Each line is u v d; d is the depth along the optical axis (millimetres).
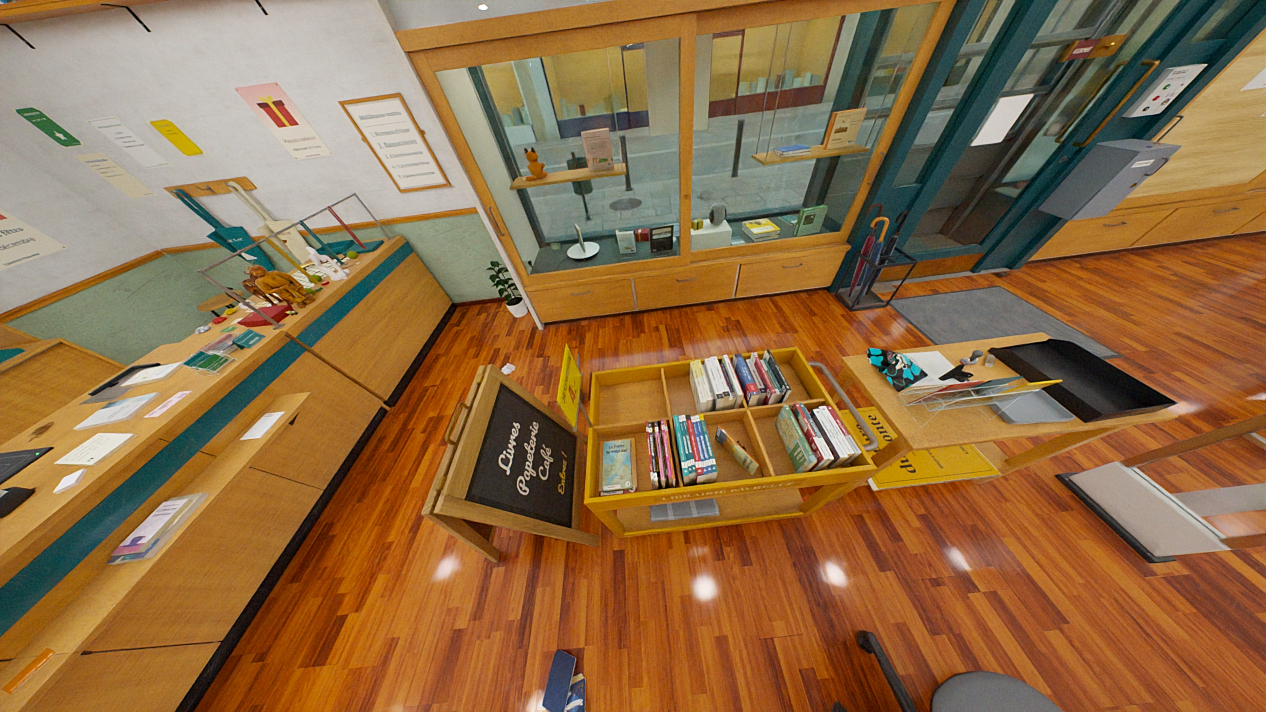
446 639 1289
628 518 1401
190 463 1264
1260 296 2209
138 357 2334
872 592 1261
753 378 1155
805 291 2785
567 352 881
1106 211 2108
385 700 1177
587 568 1422
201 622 1239
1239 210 2453
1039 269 2692
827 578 1308
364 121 1992
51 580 950
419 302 2660
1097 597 1185
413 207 2430
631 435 1135
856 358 1222
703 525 1318
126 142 1973
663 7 1348
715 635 1216
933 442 948
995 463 1367
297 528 1597
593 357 2451
